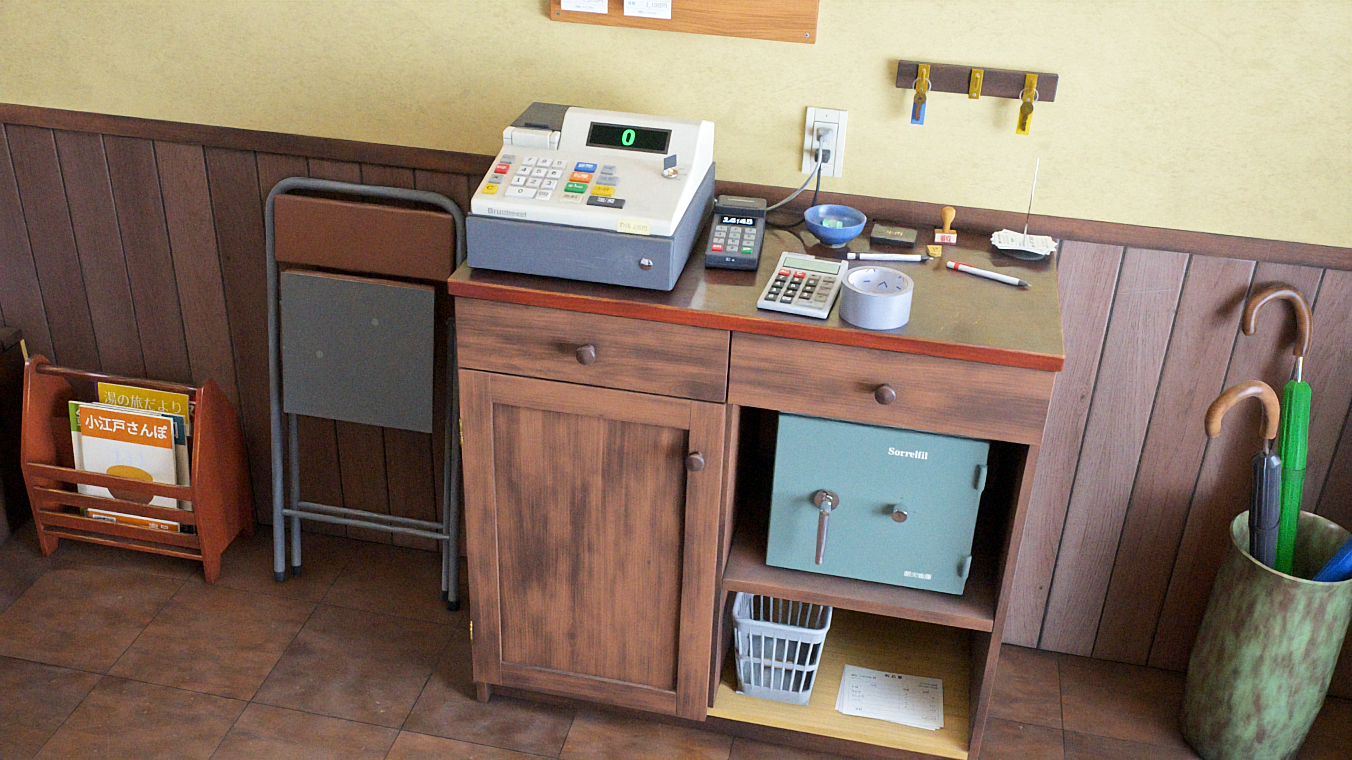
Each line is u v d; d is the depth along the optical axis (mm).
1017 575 2641
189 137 2552
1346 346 2279
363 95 2440
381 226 2520
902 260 2184
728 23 2220
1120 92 2156
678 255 2053
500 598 2375
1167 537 2529
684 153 2126
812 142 2296
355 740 2430
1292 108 2112
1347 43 2050
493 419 2191
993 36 2156
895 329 1964
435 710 2504
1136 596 2606
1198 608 2590
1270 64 2088
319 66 2431
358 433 2818
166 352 2822
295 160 2535
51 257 2766
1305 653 2261
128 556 2883
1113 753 2467
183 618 2710
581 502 2235
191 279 2719
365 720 2475
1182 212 2228
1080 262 2307
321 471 2889
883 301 1939
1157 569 2567
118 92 2545
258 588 2803
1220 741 2405
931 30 2172
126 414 2737
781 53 2241
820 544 2174
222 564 2870
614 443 2163
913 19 2169
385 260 2540
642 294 2039
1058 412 2452
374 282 2537
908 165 2288
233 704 2500
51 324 2852
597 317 2048
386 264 2542
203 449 2697
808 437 2141
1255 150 2155
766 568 2292
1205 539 2514
